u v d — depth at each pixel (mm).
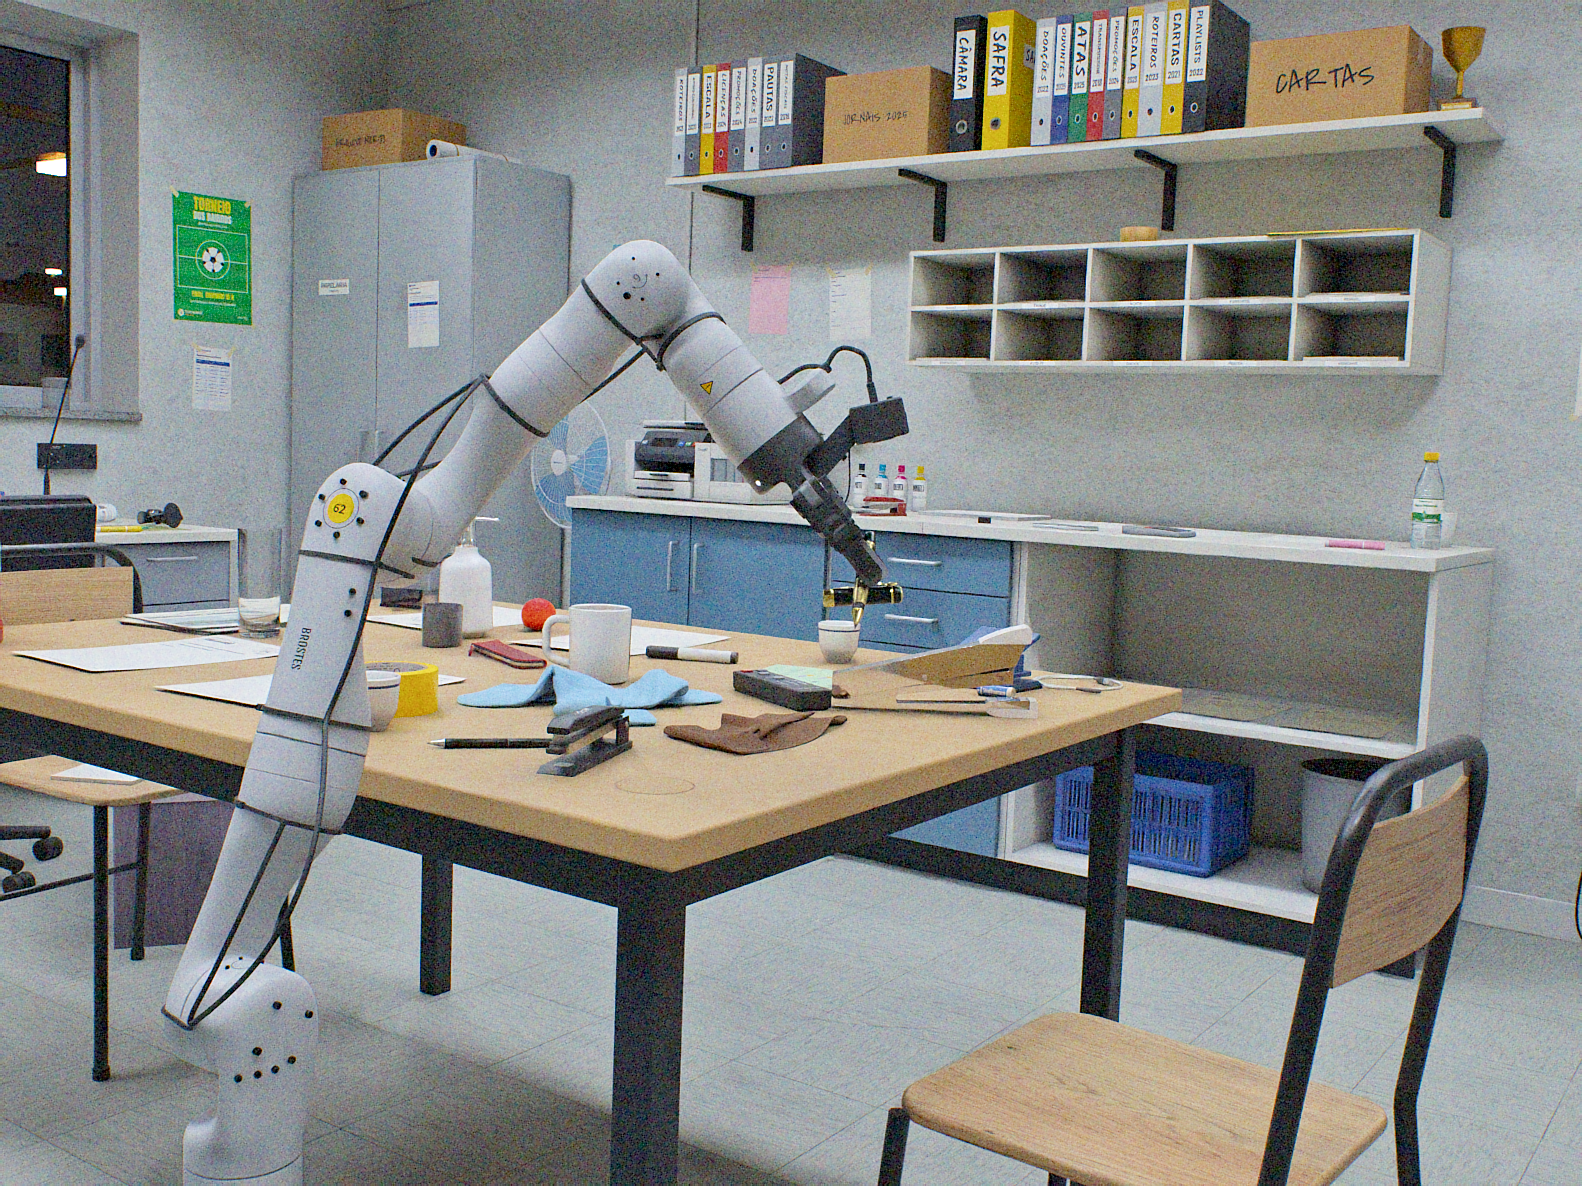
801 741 1625
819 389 1277
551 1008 2883
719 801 1344
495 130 5390
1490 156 3557
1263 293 3864
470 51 5440
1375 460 3741
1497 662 3607
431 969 2917
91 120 5002
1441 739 3271
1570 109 3457
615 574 4378
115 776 2623
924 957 3258
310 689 1255
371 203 5102
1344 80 3480
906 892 3732
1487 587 3536
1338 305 3519
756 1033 2801
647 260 1265
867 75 4200
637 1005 1299
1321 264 3628
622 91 5048
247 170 5242
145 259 4963
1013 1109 1452
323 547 1281
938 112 4140
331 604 1268
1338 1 3734
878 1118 2466
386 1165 2242
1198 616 3975
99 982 2486
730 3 4778
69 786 2571
